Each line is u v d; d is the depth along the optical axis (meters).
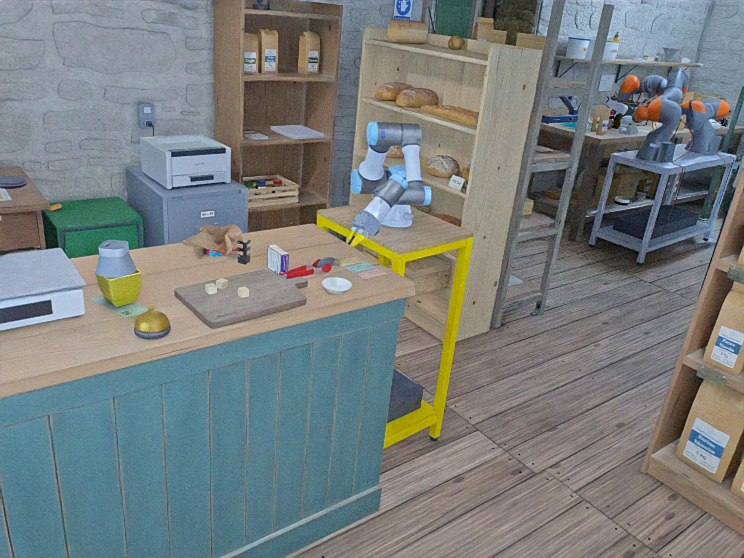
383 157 2.134
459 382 3.154
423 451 2.641
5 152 3.168
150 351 1.468
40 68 3.127
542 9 5.066
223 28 3.447
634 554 2.236
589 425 2.926
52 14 3.069
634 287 4.528
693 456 2.528
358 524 2.240
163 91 3.520
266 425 1.827
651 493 2.538
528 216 3.806
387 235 2.219
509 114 3.081
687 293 4.518
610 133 5.228
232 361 1.642
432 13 4.439
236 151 3.589
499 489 2.473
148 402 1.555
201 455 1.722
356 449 2.122
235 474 1.826
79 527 1.573
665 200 5.901
